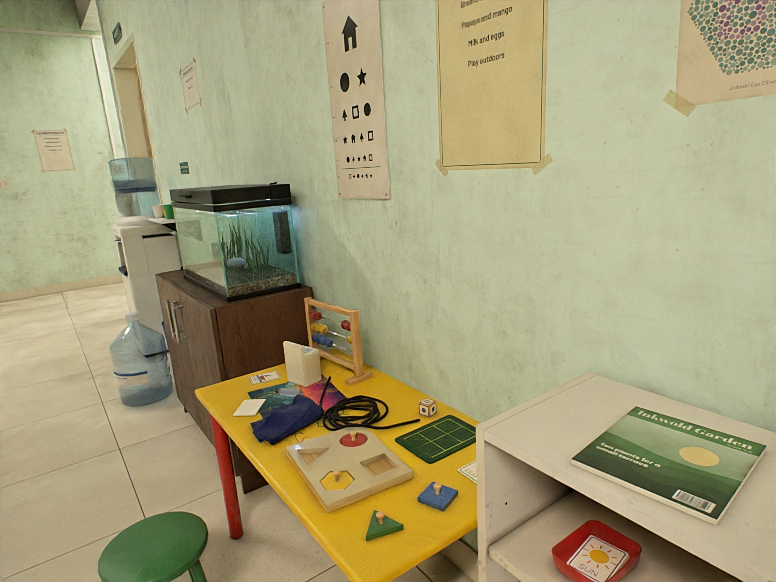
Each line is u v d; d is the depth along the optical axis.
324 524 0.907
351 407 1.325
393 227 1.398
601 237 0.891
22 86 5.072
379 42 1.279
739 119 0.689
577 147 0.894
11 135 5.087
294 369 1.493
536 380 1.081
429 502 0.934
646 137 0.794
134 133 4.397
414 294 1.380
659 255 0.814
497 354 1.162
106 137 5.567
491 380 1.196
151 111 3.432
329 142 1.589
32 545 1.655
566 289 0.972
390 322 1.506
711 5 0.688
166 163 3.376
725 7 0.676
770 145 0.666
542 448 0.710
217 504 1.801
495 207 1.079
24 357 3.502
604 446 0.691
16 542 1.674
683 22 0.720
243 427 1.273
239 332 1.728
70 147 5.391
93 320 4.335
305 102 1.665
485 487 0.796
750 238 0.706
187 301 1.896
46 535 1.698
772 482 0.608
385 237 1.440
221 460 1.549
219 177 2.535
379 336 1.574
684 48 0.725
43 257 5.419
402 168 1.314
